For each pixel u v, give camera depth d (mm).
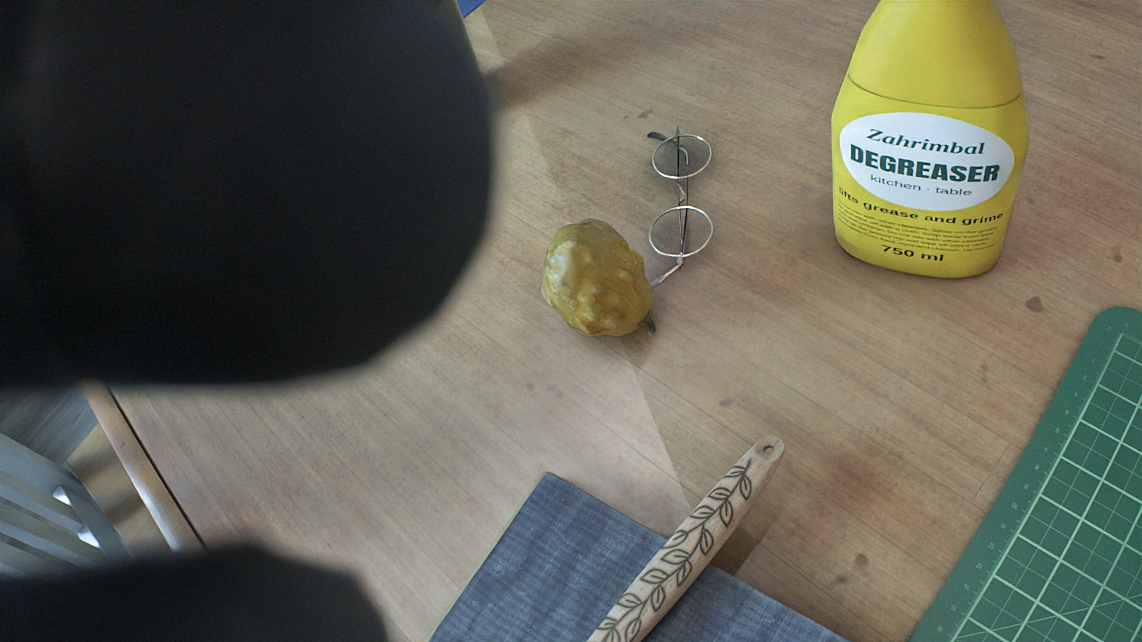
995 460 392
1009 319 431
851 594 379
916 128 368
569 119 622
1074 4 547
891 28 338
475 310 544
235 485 521
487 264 563
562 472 461
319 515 490
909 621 364
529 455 473
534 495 442
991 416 405
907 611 367
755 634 370
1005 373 415
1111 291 420
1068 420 388
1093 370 398
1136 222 438
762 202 525
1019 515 371
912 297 457
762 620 372
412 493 480
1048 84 512
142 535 890
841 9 609
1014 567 359
